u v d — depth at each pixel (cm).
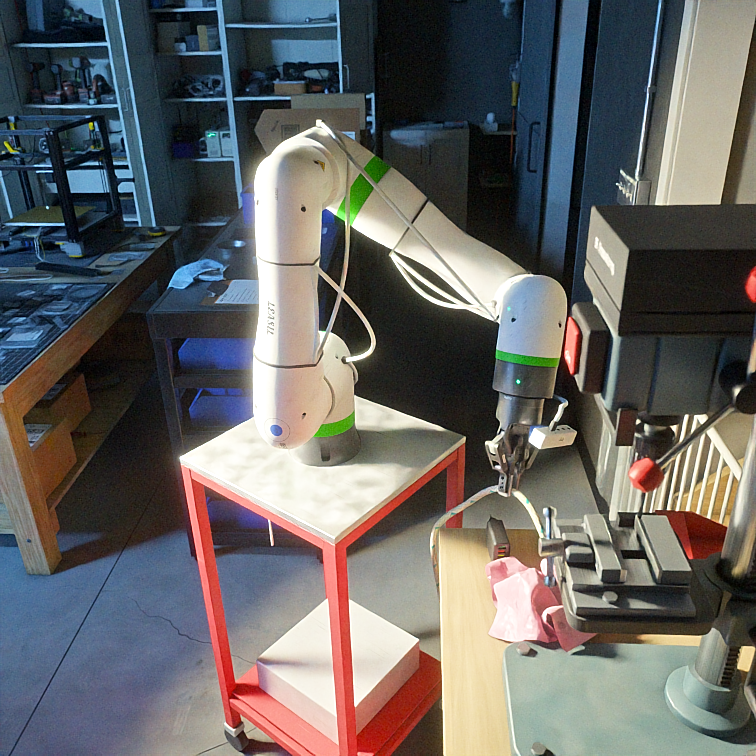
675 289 63.5
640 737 92.9
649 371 69.8
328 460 150.6
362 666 180.2
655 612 80.3
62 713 208.0
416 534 274.1
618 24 259.5
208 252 272.2
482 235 599.6
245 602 245.0
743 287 63.1
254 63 548.0
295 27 535.3
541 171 407.2
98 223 350.5
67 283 305.6
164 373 228.9
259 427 130.1
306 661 182.0
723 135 196.3
